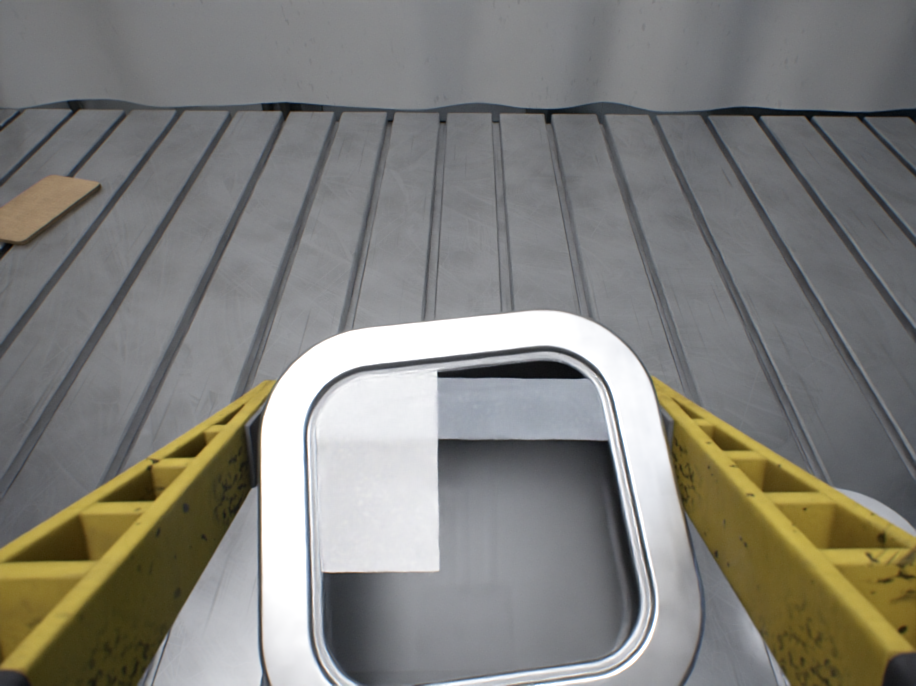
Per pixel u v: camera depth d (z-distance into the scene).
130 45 0.712
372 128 0.722
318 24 0.705
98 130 0.712
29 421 0.417
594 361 0.133
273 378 0.446
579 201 0.616
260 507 0.122
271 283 0.521
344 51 0.721
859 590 0.082
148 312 0.494
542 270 0.537
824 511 0.096
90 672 0.075
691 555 0.119
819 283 0.528
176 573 0.098
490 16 0.708
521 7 0.694
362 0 0.684
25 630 0.081
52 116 0.736
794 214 0.603
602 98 0.776
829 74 0.739
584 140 0.706
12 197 0.611
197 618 0.326
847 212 0.606
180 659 0.312
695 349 0.471
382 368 0.134
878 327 0.490
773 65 0.739
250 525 0.364
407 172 0.652
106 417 0.419
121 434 0.410
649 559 0.119
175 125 0.723
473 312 0.498
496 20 0.709
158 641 0.092
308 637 0.114
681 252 0.557
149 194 0.617
